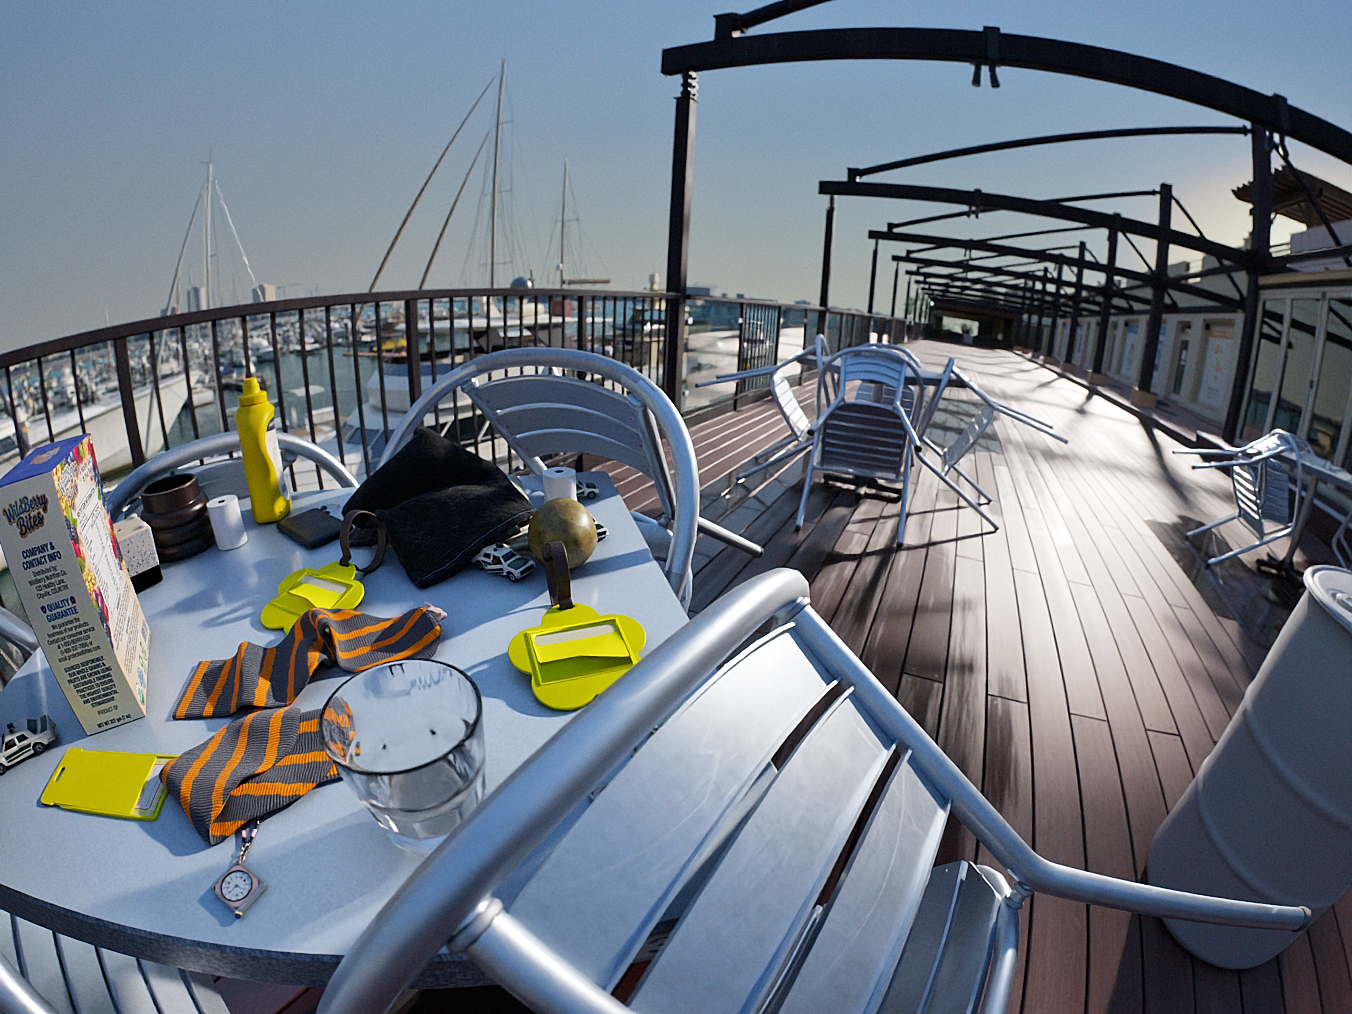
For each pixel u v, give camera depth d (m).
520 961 0.153
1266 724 0.551
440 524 0.538
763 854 0.232
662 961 0.177
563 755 0.194
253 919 0.164
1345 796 0.347
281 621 0.397
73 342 0.769
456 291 1.991
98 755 0.206
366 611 0.441
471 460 0.593
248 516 0.604
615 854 0.207
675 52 3.058
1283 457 1.929
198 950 0.137
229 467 0.624
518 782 0.183
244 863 0.192
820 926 0.210
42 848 0.123
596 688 0.373
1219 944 0.479
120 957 0.241
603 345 3.020
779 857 0.234
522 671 0.377
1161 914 0.267
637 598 0.504
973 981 0.261
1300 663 0.510
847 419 2.443
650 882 0.205
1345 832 0.330
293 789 0.243
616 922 0.188
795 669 0.352
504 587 0.505
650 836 0.219
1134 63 1.830
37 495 0.180
